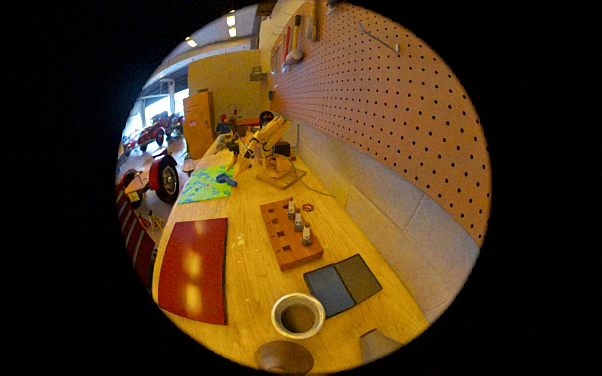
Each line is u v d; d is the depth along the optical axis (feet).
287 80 2.358
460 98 0.241
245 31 14.687
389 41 0.432
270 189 1.766
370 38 0.538
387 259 0.953
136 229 2.086
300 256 0.916
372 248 1.077
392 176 0.863
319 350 0.430
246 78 8.373
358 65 0.765
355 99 0.927
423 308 0.503
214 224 1.166
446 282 0.403
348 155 1.302
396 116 0.649
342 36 0.749
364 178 1.147
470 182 0.308
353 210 1.363
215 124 9.397
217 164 2.369
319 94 1.401
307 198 1.645
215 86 7.777
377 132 0.823
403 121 0.615
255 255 1.007
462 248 0.359
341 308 0.648
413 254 0.712
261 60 7.036
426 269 0.589
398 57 0.454
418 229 0.685
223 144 2.967
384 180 0.939
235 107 8.809
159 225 3.957
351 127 1.060
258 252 1.033
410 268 0.722
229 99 8.807
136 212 4.298
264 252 1.039
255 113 10.190
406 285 0.730
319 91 1.384
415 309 0.536
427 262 0.596
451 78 0.229
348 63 0.847
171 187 5.644
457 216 0.383
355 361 0.308
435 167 0.493
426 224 0.627
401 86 0.540
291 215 1.182
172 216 1.207
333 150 1.537
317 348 0.444
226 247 1.029
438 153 0.462
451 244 0.442
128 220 1.745
